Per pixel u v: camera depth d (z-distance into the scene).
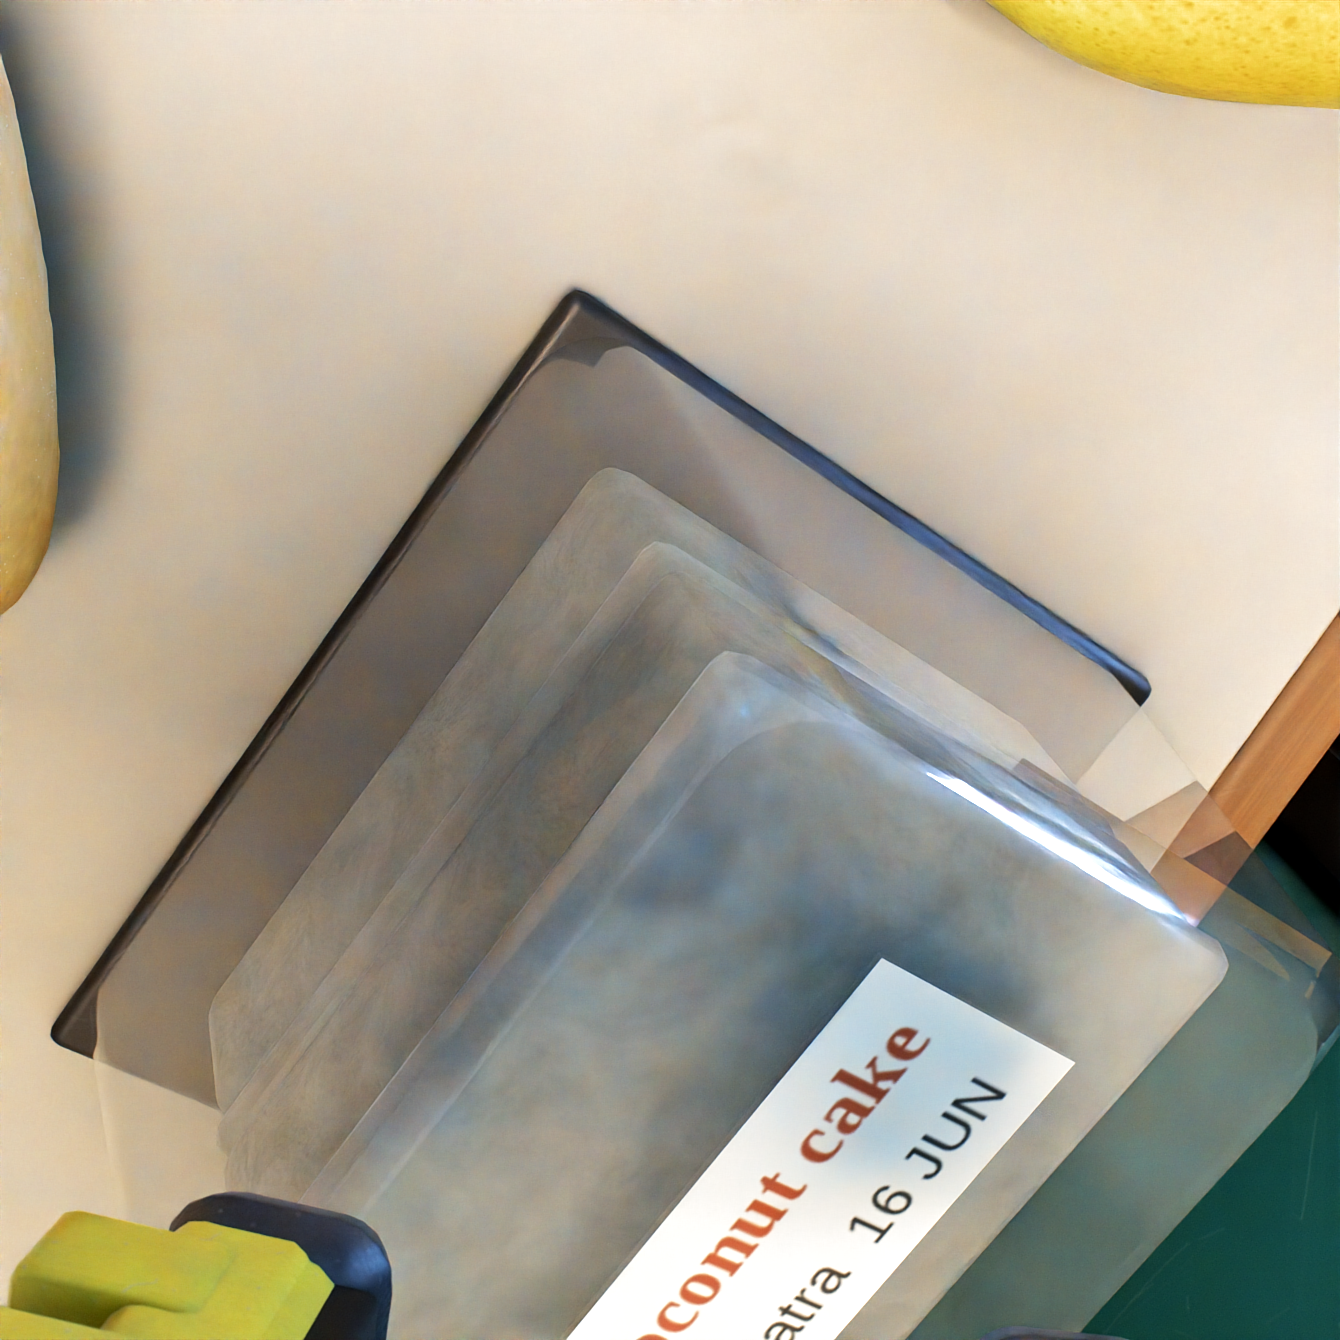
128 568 0.189
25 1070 0.211
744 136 0.184
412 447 0.190
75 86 0.168
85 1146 0.217
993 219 0.194
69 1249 0.113
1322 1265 0.273
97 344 0.178
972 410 0.203
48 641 0.190
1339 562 0.223
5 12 0.164
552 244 0.185
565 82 0.178
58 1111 0.214
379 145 0.177
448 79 0.176
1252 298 0.205
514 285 0.185
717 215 0.187
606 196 0.184
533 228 0.183
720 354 0.194
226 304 0.180
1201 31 0.156
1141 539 0.215
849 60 0.184
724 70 0.181
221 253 0.177
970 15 0.185
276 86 0.172
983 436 0.205
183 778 0.200
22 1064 0.210
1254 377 0.210
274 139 0.174
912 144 0.189
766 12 0.180
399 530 0.194
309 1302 0.114
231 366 0.182
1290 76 0.160
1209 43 0.157
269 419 0.185
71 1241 0.113
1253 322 0.207
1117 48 0.162
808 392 0.198
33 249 0.155
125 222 0.174
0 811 0.197
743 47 0.181
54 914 0.203
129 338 0.179
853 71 0.184
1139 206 0.198
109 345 0.179
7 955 0.204
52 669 0.191
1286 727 0.232
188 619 0.192
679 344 0.192
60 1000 0.208
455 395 0.189
